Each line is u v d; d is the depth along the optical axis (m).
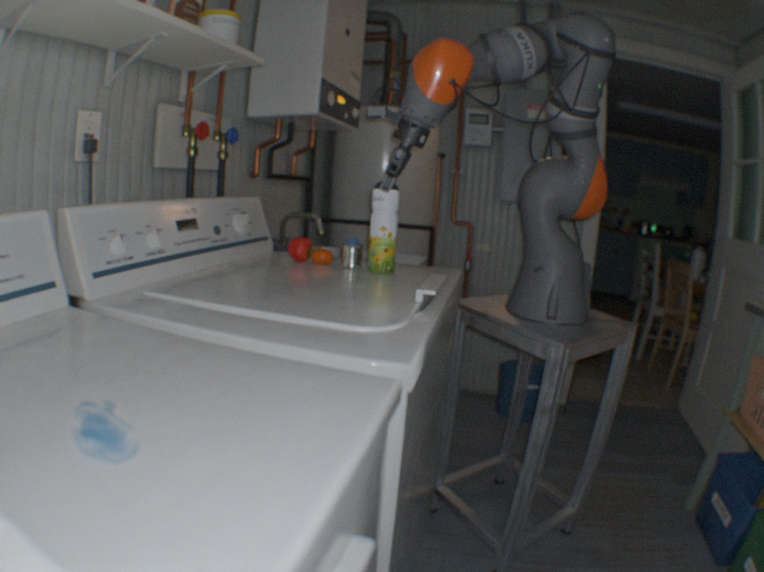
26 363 0.358
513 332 1.029
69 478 0.215
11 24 0.413
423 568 1.126
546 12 1.864
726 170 1.741
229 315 0.608
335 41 1.267
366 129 1.721
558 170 1.006
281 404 0.367
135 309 0.594
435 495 1.368
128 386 0.359
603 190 1.009
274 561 0.191
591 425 2.018
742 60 1.530
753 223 1.486
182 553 0.183
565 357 0.913
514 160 1.991
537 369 2.211
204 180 1.161
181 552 0.183
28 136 0.570
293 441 0.312
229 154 1.229
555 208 1.033
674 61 1.709
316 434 0.325
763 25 1.182
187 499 0.228
